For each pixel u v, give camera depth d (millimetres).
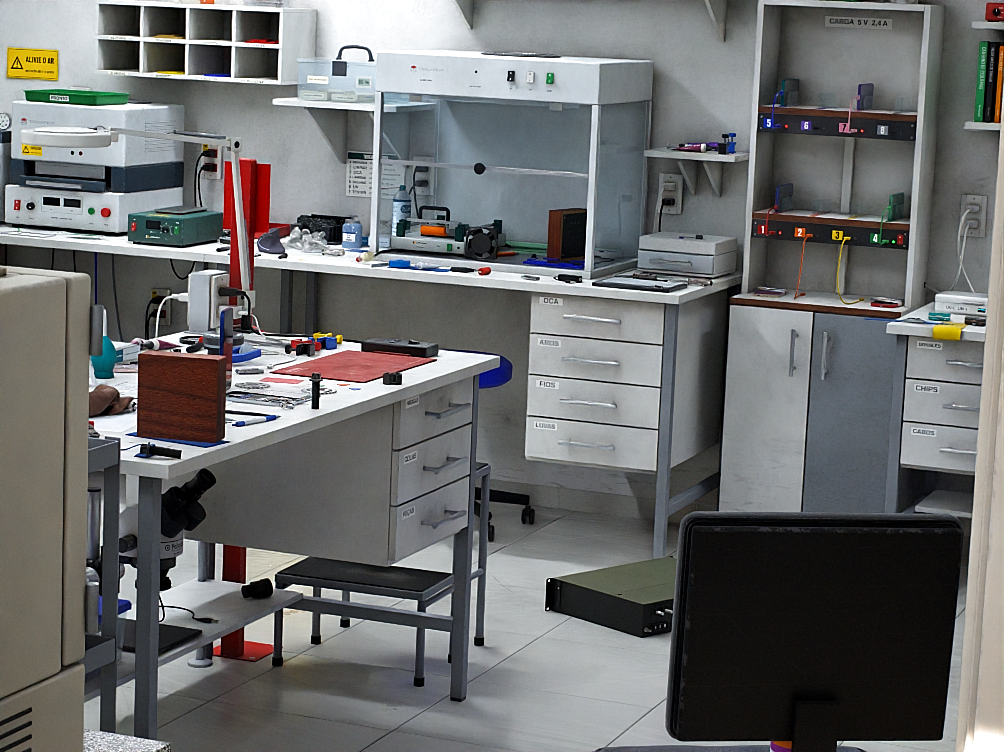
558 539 7319
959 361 6601
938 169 7158
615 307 6885
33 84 8260
